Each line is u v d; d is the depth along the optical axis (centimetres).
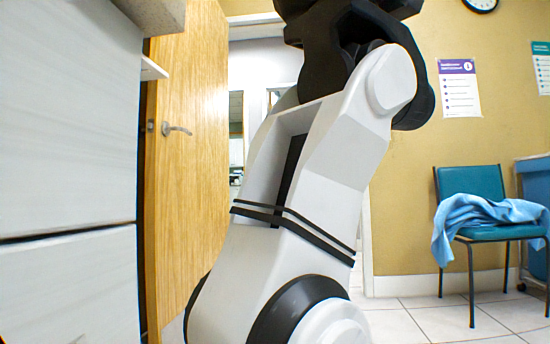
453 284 180.8
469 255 137.1
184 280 126.4
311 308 23.5
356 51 38.1
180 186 127.7
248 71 368.2
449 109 194.1
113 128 18.6
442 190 179.1
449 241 152.2
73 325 13.9
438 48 199.2
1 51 10.5
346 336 22.5
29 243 12.0
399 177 193.3
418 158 193.2
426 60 199.3
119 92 19.3
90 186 16.3
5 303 10.0
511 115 188.8
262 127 40.0
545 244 143.8
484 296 169.4
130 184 20.3
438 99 195.7
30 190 12.2
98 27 17.0
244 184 34.6
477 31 197.3
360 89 31.2
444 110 194.4
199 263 144.7
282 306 23.0
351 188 33.2
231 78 369.7
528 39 192.4
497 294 169.5
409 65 38.8
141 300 115.1
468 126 191.6
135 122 21.2
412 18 203.5
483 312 147.0
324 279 26.9
